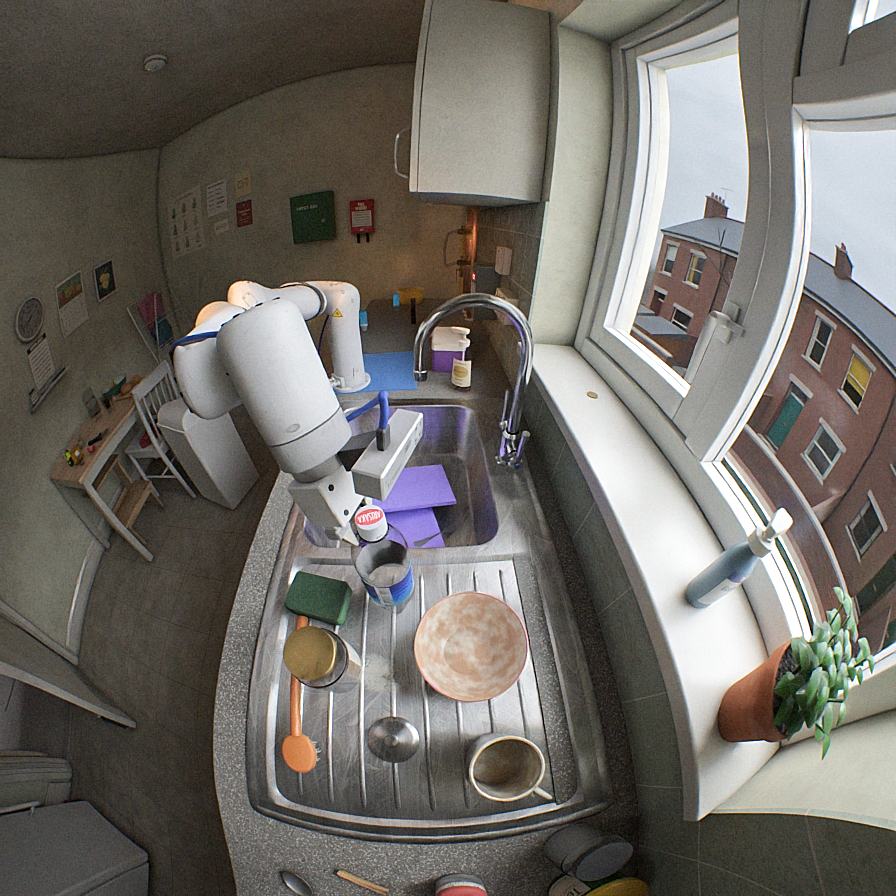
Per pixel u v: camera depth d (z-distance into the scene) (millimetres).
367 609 423
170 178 994
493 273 967
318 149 1311
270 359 184
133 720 432
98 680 447
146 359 1631
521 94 366
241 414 2268
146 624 908
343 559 478
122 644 744
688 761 134
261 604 400
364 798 211
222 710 257
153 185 914
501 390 909
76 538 835
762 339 240
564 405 551
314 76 795
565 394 582
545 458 670
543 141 460
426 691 339
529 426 776
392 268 2031
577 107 349
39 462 513
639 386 541
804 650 90
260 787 179
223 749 207
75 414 893
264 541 487
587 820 172
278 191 1469
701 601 249
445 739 291
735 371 296
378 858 125
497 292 889
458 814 205
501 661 358
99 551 1053
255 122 971
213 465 1357
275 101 880
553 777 240
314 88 895
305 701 307
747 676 157
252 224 1593
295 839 119
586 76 268
